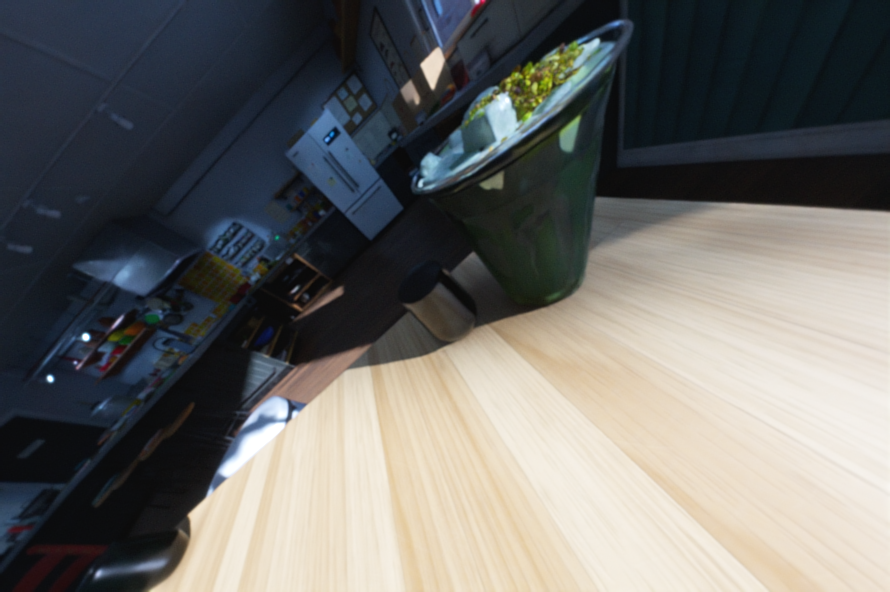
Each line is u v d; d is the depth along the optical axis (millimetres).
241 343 2384
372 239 3750
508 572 84
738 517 62
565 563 77
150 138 2094
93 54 1300
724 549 60
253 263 3806
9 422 2792
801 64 622
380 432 166
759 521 59
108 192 2188
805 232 88
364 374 226
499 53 926
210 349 2059
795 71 638
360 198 3316
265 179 3299
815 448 60
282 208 3569
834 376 65
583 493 84
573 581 73
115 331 3465
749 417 71
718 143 881
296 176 3270
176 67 1769
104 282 2923
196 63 1879
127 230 2593
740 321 85
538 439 104
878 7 488
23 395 3020
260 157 3151
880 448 54
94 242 2531
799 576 52
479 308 181
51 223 1936
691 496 69
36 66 1147
